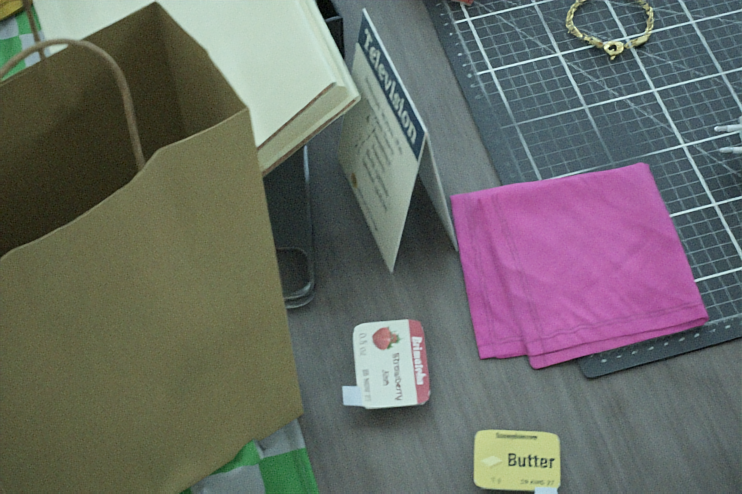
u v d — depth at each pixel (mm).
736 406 819
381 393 814
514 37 982
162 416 723
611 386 828
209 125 676
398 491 794
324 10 988
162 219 615
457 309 861
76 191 691
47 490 702
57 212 693
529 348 839
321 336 852
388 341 833
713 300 857
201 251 651
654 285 858
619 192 896
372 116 850
